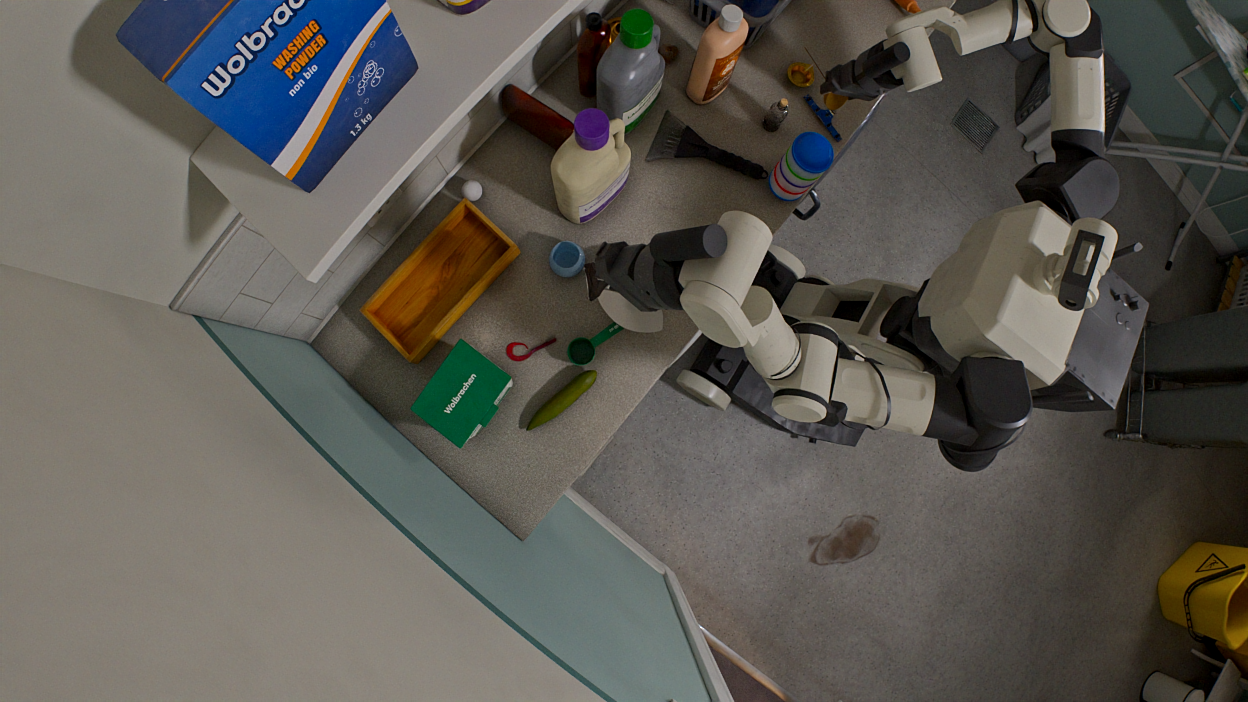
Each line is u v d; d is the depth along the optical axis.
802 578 1.943
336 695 0.361
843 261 2.065
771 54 1.174
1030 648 1.940
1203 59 1.596
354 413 0.951
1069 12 0.654
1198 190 2.060
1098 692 1.925
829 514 1.970
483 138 1.124
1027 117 2.062
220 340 0.732
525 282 1.102
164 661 0.265
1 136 0.327
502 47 0.570
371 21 0.451
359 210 0.547
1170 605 1.898
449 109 0.561
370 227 0.997
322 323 1.075
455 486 1.044
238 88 0.375
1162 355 1.786
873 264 2.069
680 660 1.085
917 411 0.711
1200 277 2.148
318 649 0.391
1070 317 0.691
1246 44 1.296
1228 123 1.696
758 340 0.649
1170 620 1.919
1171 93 1.848
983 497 1.996
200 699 0.264
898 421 0.728
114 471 0.356
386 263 1.096
